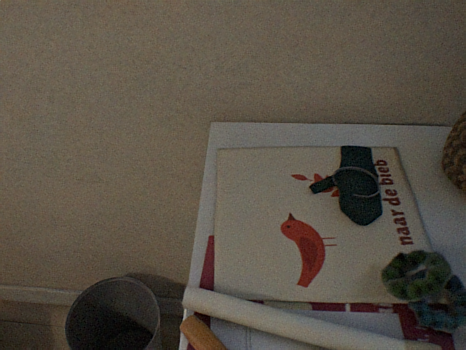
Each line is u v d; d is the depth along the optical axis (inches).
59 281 54.55
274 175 26.46
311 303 20.54
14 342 54.94
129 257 48.53
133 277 51.44
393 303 20.16
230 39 28.37
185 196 39.94
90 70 31.63
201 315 20.59
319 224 23.66
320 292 20.77
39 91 33.68
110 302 50.16
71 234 46.90
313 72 29.21
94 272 51.86
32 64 32.00
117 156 37.49
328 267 21.64
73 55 30.95
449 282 19.60
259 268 21.93
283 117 32.12
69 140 36.95
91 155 37.86
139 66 30.78
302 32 27.37
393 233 22.82
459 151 23.31
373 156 26.79
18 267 53.48
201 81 30.92
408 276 20.92
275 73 29.65
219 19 27.53
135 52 30.04
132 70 31.10
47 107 34.71
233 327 20.04
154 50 29.72
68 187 41.39
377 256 21.85
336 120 31.67
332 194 25.05
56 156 38.58
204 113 32.87
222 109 32.38
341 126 29.11
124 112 33.92
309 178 26.05
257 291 21.08
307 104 31.05
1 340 55.27
